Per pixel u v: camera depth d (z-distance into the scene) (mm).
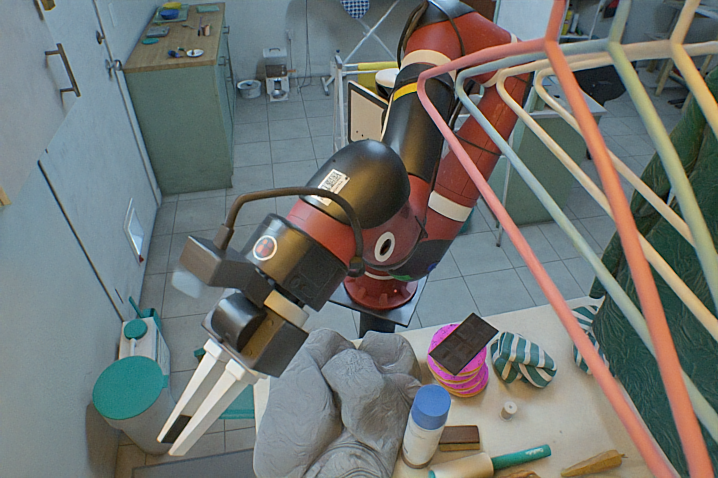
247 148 3198
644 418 743
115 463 1556
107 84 1981
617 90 2714
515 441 812
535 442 810
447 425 835
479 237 2585
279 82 3845
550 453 775
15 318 1103
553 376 874
